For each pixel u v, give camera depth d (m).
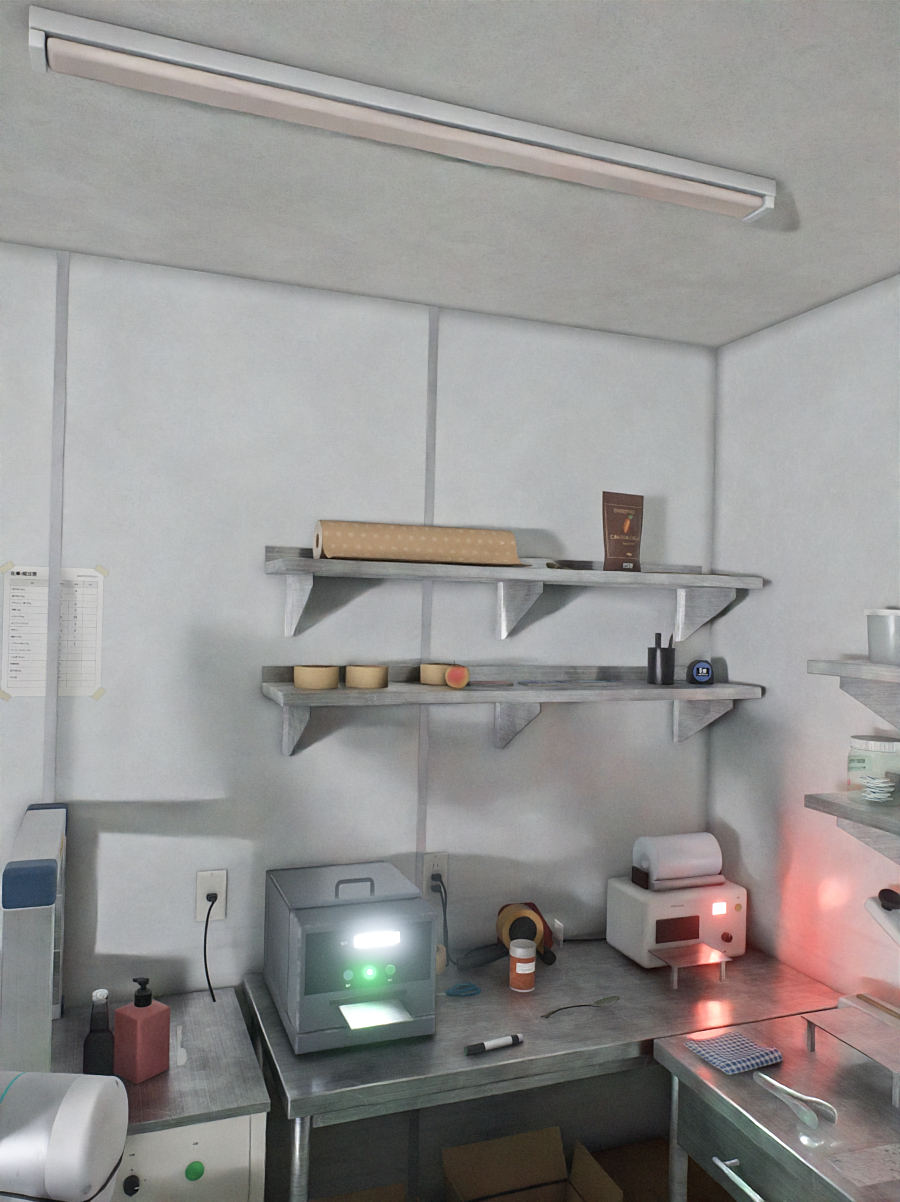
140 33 1.283
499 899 2.509
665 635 2.697
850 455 2.253
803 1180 1.506
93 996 1.705
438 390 2.440
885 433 2.153
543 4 1.209
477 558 2.249
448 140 1.465
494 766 2.502
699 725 2.613
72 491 2.119
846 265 2.082
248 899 2.266
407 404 2.409
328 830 2.337
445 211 1.849
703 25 1.244
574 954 2.435
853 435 2.246
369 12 1.234
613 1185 2.120
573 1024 2.023
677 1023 2.040
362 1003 1.881
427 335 2.428
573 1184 2.264
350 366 2.354
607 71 1.356
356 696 2.074
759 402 2.574
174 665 2.201
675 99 1.425
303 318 2.310
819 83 1.373
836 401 2.301
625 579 2.325
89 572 2.132
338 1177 2.350
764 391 2.556
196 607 2.219
